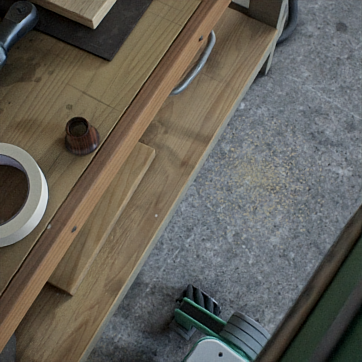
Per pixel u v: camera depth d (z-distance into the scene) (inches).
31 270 20.76
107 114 23.37
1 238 20.23
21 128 23.15
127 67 24.29
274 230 58.02
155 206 49.32
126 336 53.88
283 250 57.16
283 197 59.46
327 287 6.51
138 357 53.08
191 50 25.52
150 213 49.07
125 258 47.48
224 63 55.19
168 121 52.66
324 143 61.95
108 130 23.07
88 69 24.27
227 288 55.67
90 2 24.62
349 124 62.88
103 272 47.01
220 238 57.74
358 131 62.52
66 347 44.56
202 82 54.33
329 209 58.87
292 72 65.67
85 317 45.52
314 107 63.77
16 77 24.15
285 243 57.46
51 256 21.39
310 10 69.34
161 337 53.82
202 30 25.58
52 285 46.59
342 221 58.33
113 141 22.87
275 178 60.33
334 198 59.36
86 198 21.99
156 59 24.44
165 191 49.87
